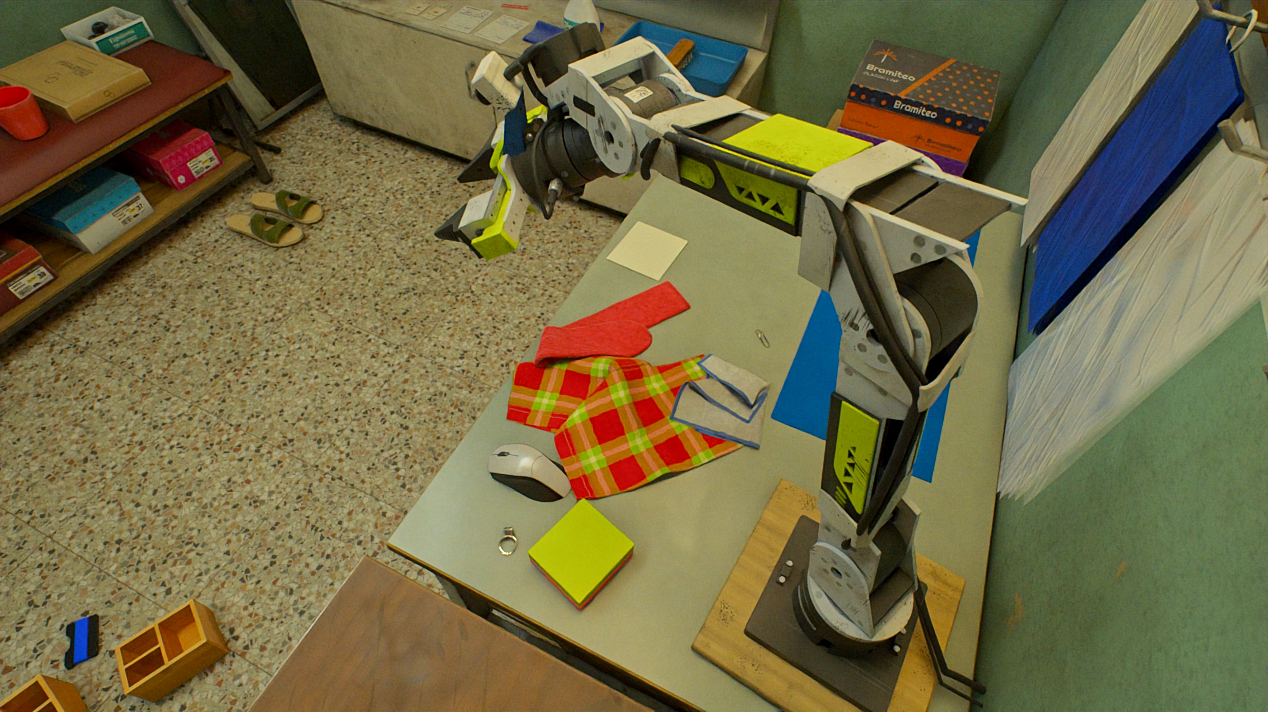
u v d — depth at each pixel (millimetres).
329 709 588
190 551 1437
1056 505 611
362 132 2430
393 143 2396
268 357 1772
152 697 1238
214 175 2059
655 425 784
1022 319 922
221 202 2155
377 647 621
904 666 617
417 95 2118
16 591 1370
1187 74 577
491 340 1842
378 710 589
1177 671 386
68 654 1292
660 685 612
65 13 1875
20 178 1560
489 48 1860
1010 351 886
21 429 1605
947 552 705
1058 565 566
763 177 355
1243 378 429
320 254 2025
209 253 2007
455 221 566
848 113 1600
